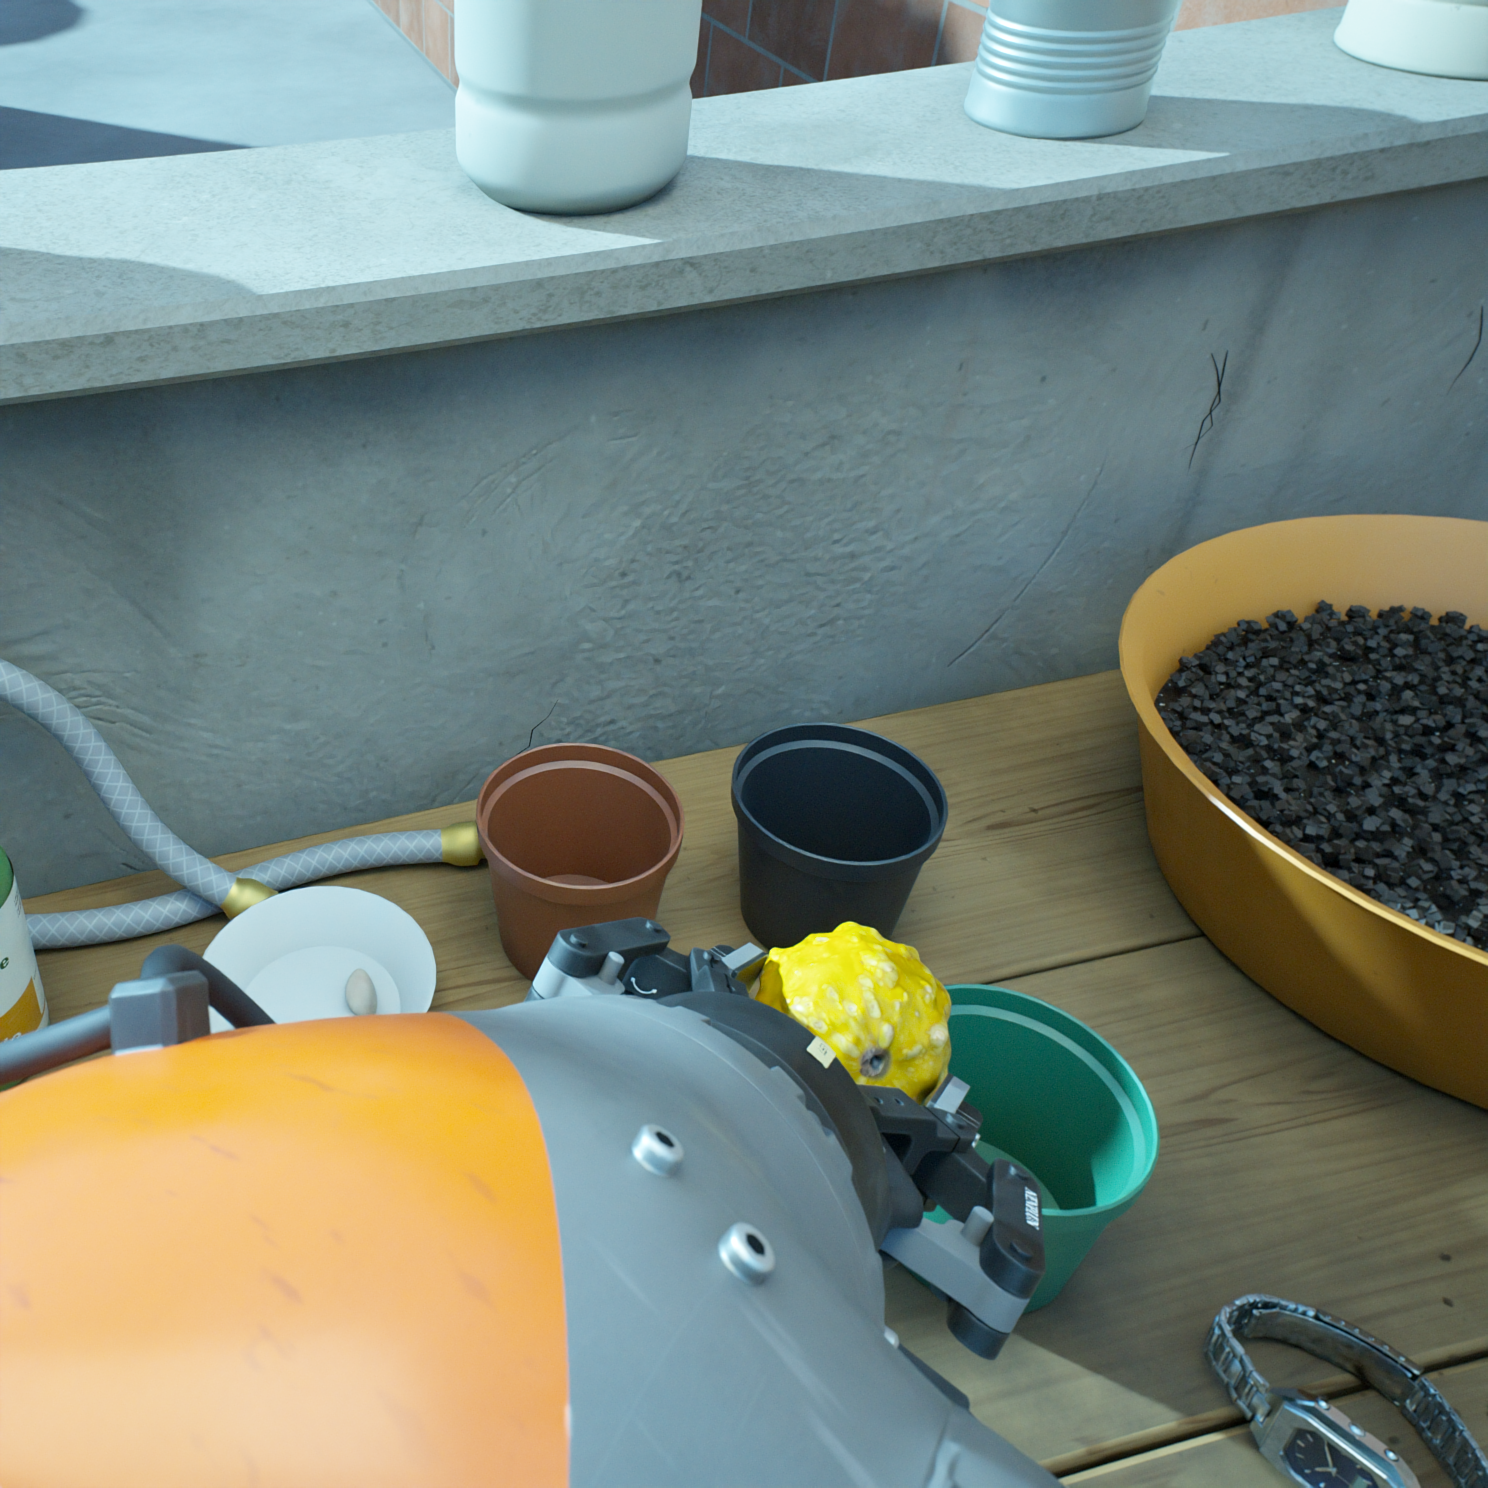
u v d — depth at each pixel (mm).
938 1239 356
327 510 695
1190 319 780
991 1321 349
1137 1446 540
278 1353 150
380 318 622
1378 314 816
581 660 797
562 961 400
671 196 690
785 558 796
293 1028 210
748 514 770
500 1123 182
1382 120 735
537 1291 162
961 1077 608
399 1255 161
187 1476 143
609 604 780
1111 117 728
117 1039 206
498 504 722
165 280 619
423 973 673
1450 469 904
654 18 622
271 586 711
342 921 709
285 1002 685
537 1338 158
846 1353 178
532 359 680
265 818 797
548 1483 149
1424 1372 569
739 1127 245
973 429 780
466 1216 167
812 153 731
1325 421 852
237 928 693
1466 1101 650
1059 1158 595
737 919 727
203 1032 210
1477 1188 618
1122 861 759
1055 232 697
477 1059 199
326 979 695
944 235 680
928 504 802
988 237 688
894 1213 349
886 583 829
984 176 698
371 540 713
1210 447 839
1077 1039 577
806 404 739
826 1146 274
